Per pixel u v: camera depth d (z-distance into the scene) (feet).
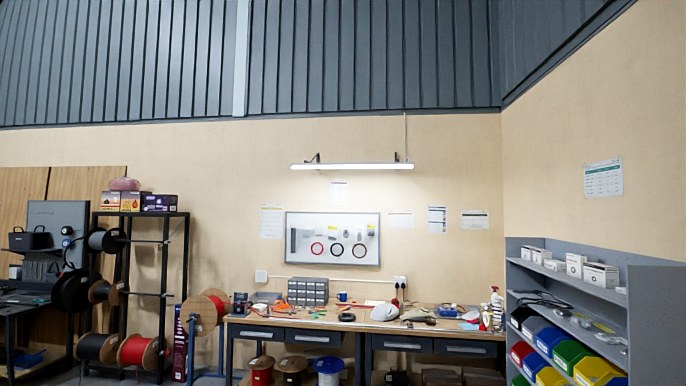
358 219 10.468
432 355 9.933
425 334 7.587
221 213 11.314
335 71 11.036
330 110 10.969
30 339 11.616
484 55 10.307
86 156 12.340
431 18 10.651
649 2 4.326
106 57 12.522
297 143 11.056
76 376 10.125
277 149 11.152
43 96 12.870
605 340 4.258
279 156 11.124
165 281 10.013
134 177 11.950
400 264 10.267
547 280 6.973
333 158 10.828
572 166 6.242
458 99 10.343
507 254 7.209
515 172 8.989
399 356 10.081
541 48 7.484
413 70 10.628
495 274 9.812
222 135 11.508
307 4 11.364
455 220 10.099
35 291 11.087
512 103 9.183
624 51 4.859
